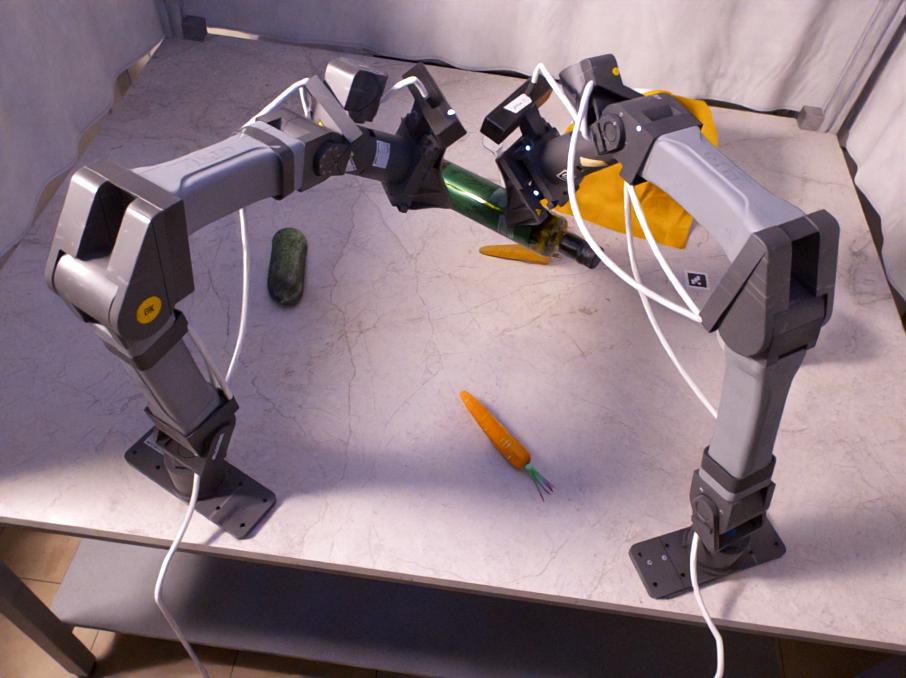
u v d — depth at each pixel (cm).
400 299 118.0
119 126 138.2
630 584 92.2
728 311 71.7
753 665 147.5
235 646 140.7
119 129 137.6
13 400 100.2
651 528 97.2
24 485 92.9
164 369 73.9
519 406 107.3
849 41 149.1
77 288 62.9
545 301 120.6
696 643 149.2
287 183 74.8
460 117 149.9
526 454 99.2
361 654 141.9
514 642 146.0
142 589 145.6
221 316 112.5
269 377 106.4
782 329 69.3
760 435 78.2
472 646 144.7
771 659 148.6
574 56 158.0
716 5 145.3
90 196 61.3
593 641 147.5
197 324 111.1
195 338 74.7
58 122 124.2
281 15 157.1
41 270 114.8
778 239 65.6
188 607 144.3
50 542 173.0
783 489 102.8
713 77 158.6
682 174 74.7
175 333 71.8
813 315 70.6
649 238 78.6
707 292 125.4
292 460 98.5
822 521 100.2
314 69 155.7
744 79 157.9
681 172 74.7
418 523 94.6
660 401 110.2
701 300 124.1
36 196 123.4
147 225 59.5
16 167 116.1
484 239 128.4
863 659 173.7
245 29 161.1
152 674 157.5
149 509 92.5
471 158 142.0
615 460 103.2
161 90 146.2
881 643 91.2
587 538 95.5
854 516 101.2
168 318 67.1
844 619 92.0
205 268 118.2
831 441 108.6
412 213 130.8
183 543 90.8
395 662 141.6
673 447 105.4
